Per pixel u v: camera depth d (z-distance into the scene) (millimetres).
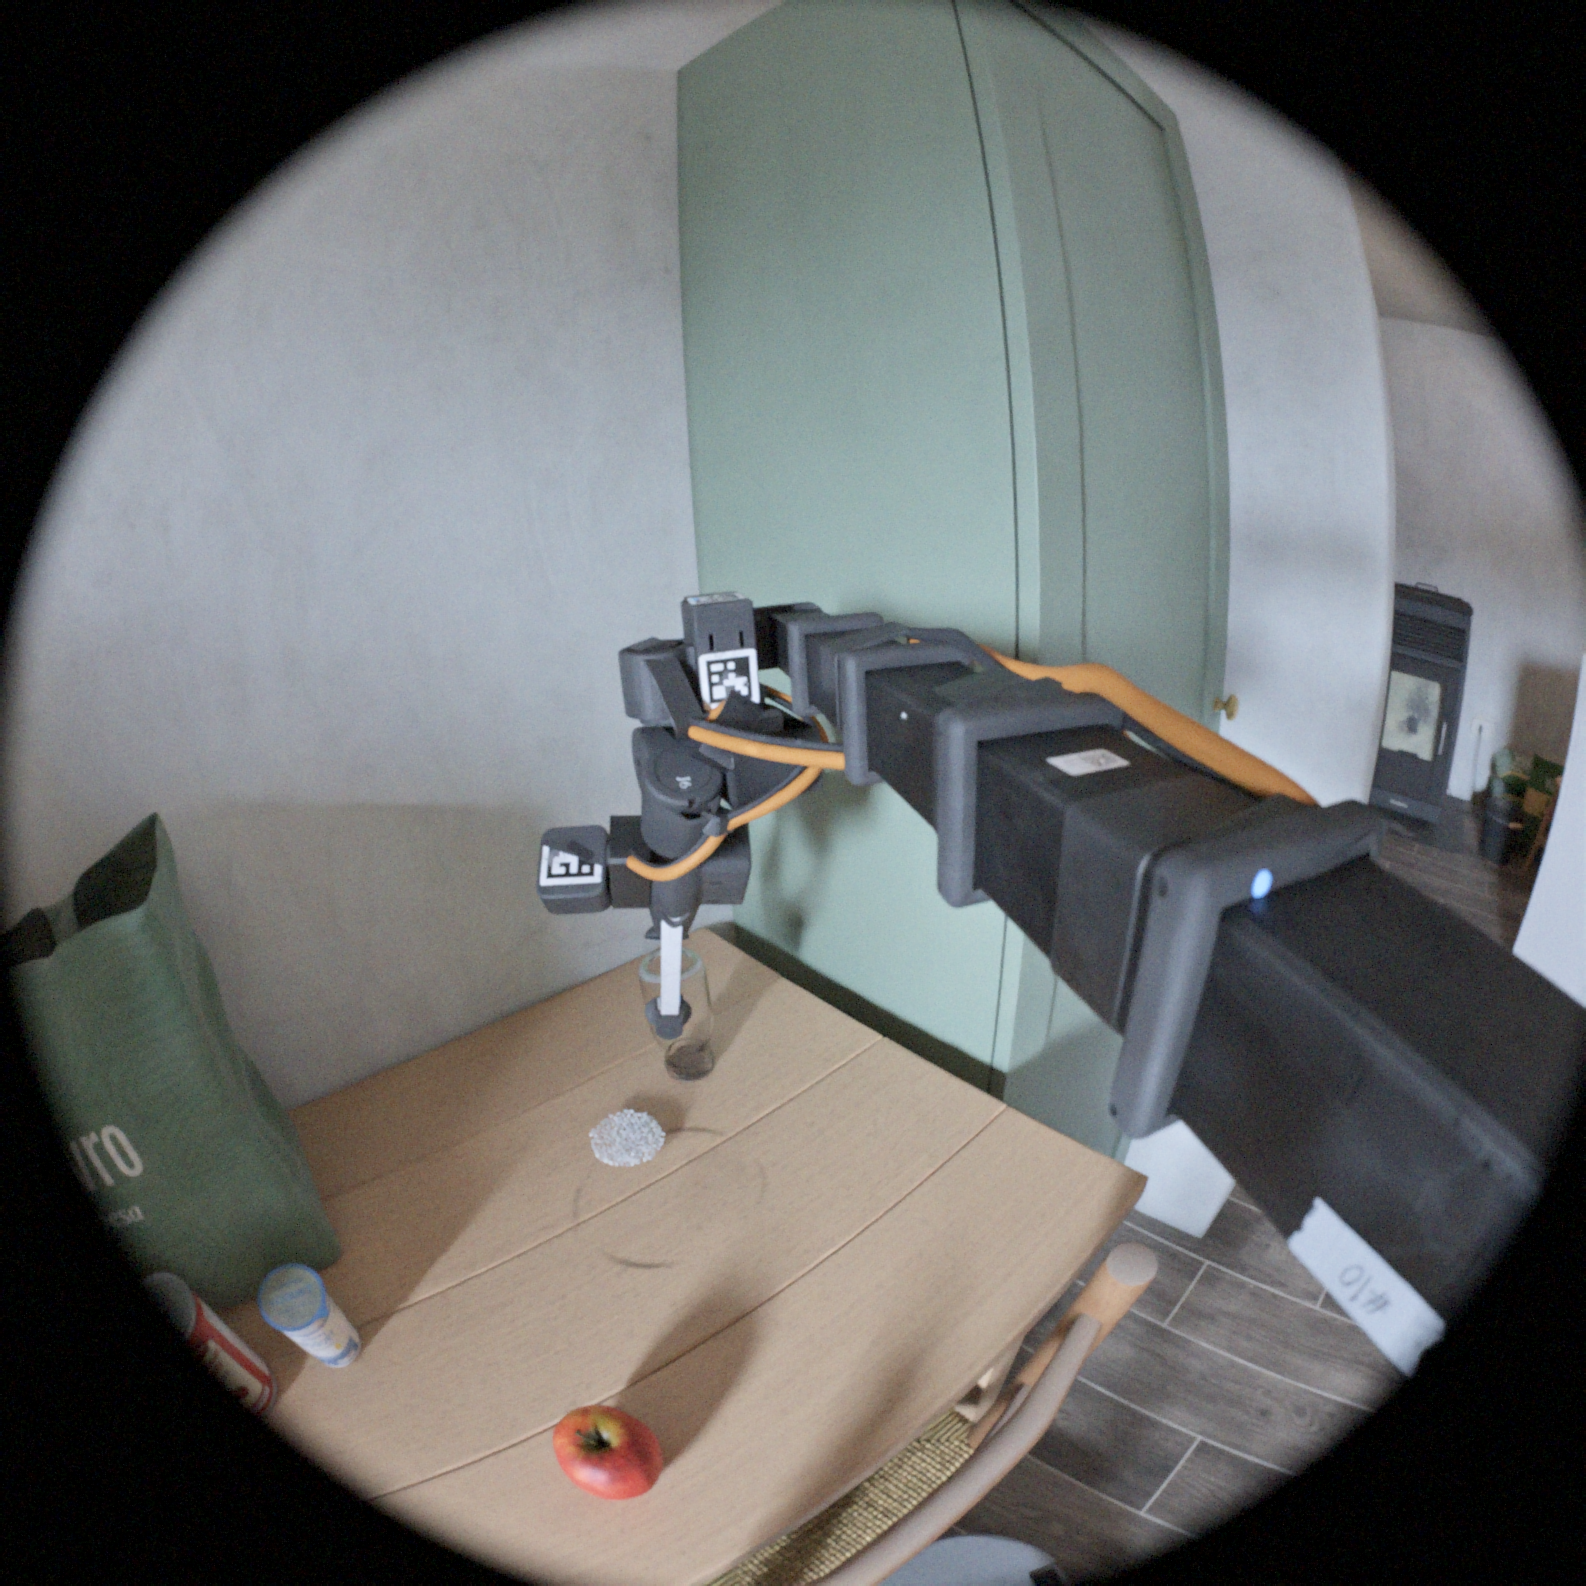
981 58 336
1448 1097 60
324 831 583
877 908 745
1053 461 488
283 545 494
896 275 489
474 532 621
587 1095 647
